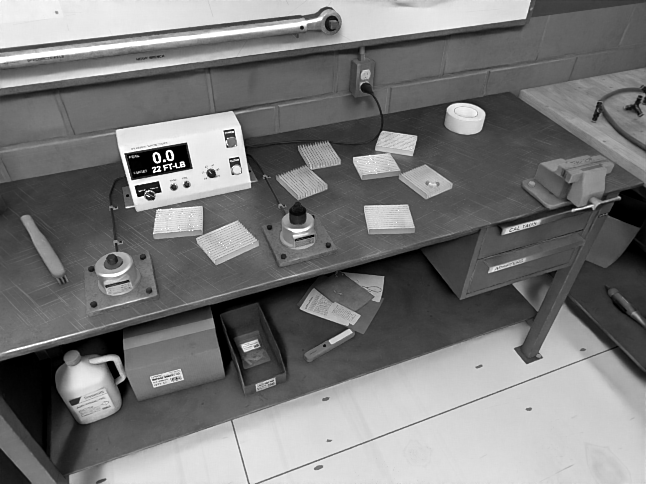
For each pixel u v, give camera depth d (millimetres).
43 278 1159
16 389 1615
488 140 1651
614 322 1985
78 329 1051
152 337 1676
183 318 1739
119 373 1627
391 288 2104
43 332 1044
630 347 1895
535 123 1741
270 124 1640
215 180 1385
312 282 2123
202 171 1364
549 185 1410
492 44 1763
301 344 1884
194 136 1326
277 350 1751
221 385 1749
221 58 1420
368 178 1471
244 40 1411
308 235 1201
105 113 1422
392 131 1686
